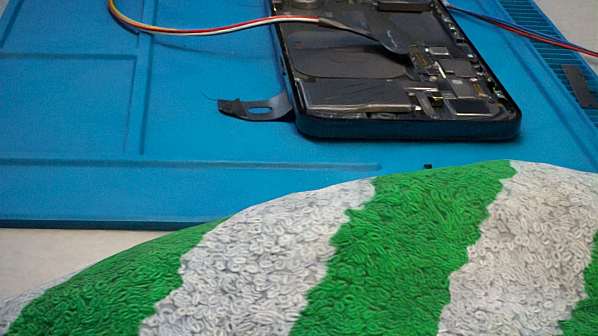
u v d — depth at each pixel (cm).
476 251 21.6
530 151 39.1
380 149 38.5
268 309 19.5
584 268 22.1
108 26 48.2
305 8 51.2
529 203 22.8
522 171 23.6
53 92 41.3
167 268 20.1
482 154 38.6
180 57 45.3
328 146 38.5
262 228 20.8
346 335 19.2
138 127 38.5
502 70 46.1
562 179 23.9
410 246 21.0
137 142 37.4
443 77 43.6
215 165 36.5
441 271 20.8
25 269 30.6
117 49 45.7
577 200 23.4
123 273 20.1
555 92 44.1
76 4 50.6
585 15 54.4
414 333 19.6
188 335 18.8
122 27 48.1
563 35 51.4
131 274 20.0
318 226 20.9
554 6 55.4
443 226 21.7
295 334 19.1
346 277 20.1
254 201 34.6
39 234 32.4
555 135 40.5
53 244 31.9
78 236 32.4
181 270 20.0
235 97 41.9
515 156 38.7
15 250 31.5
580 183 24.0
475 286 20.9
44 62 44.0
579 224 22.8
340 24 46.2
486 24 51.4
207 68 44.3
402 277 20.4
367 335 19.3
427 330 19.7
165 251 20.6
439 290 20.5
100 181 35.2
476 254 21.5
